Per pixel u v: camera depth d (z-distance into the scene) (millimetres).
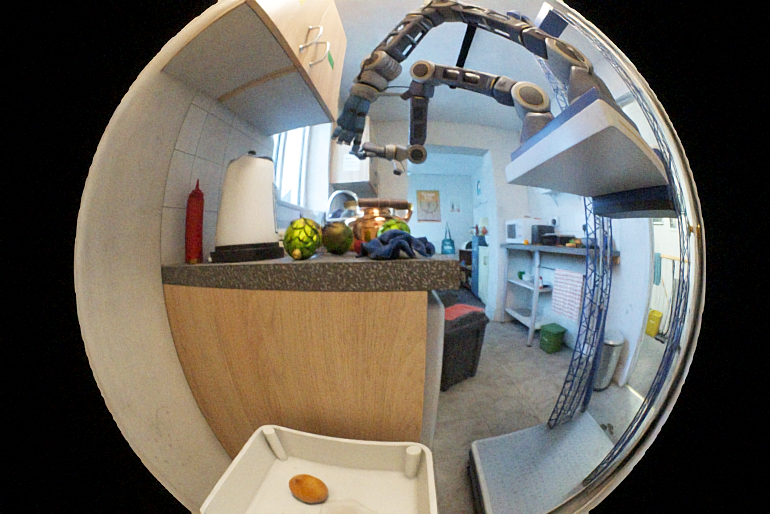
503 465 532
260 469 228
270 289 338
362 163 1839
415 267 326
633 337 795
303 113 706
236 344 352
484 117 2299
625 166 214
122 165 121
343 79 1619
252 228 412
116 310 157
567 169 359
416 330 333
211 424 391
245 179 397
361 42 1089
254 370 355
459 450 850
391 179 2649
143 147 190
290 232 373
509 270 2682
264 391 358
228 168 402
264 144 812
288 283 335
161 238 344
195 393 380
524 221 2148
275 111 641
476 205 4889
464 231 5213
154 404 198
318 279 333
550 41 155
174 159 337
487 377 1535
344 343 340
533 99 404
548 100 382
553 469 381
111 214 129
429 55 1266
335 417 355
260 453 257
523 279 2399
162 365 297
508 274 2687
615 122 123
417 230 5258
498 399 1236
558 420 658
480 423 1039
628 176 246
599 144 199
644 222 703
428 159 4135
